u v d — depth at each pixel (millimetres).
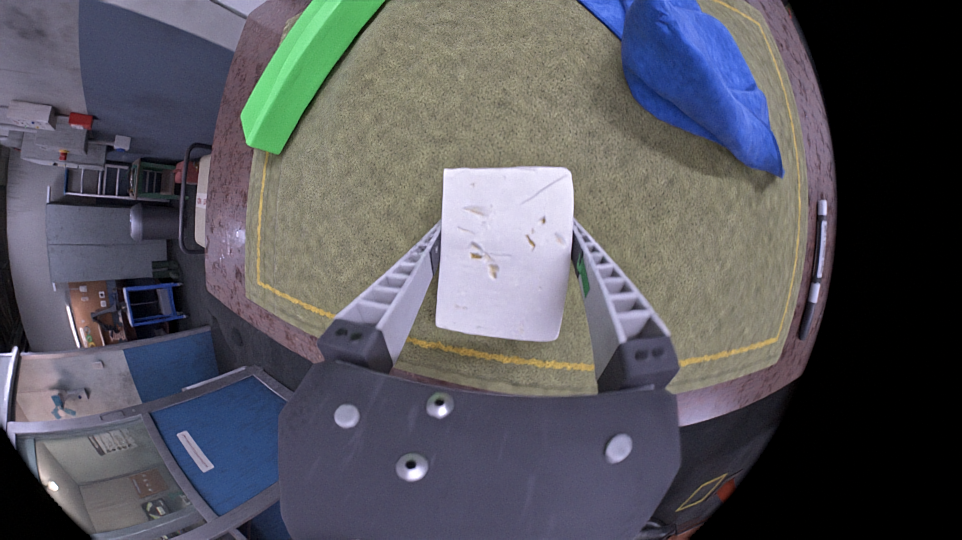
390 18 185
